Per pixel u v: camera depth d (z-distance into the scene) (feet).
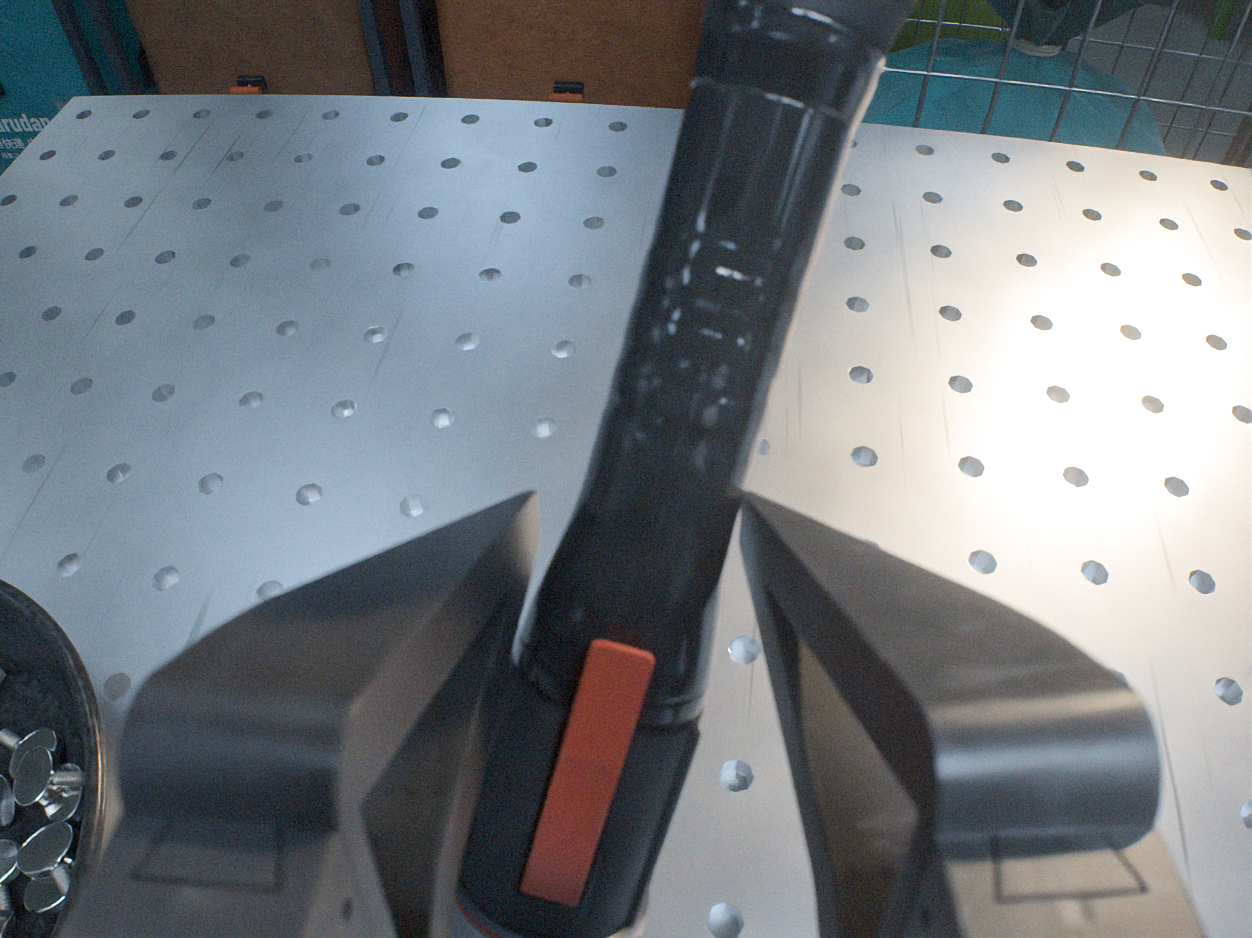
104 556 1.292
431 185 1.828
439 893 0.331
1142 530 1.292
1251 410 1.433
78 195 1.858
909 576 0.335
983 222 1.735
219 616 1.231
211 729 0.233
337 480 1.372
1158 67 7.552
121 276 1.682
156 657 1.192
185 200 1.827
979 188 1.804
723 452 0.415
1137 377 1.480
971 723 0.232
